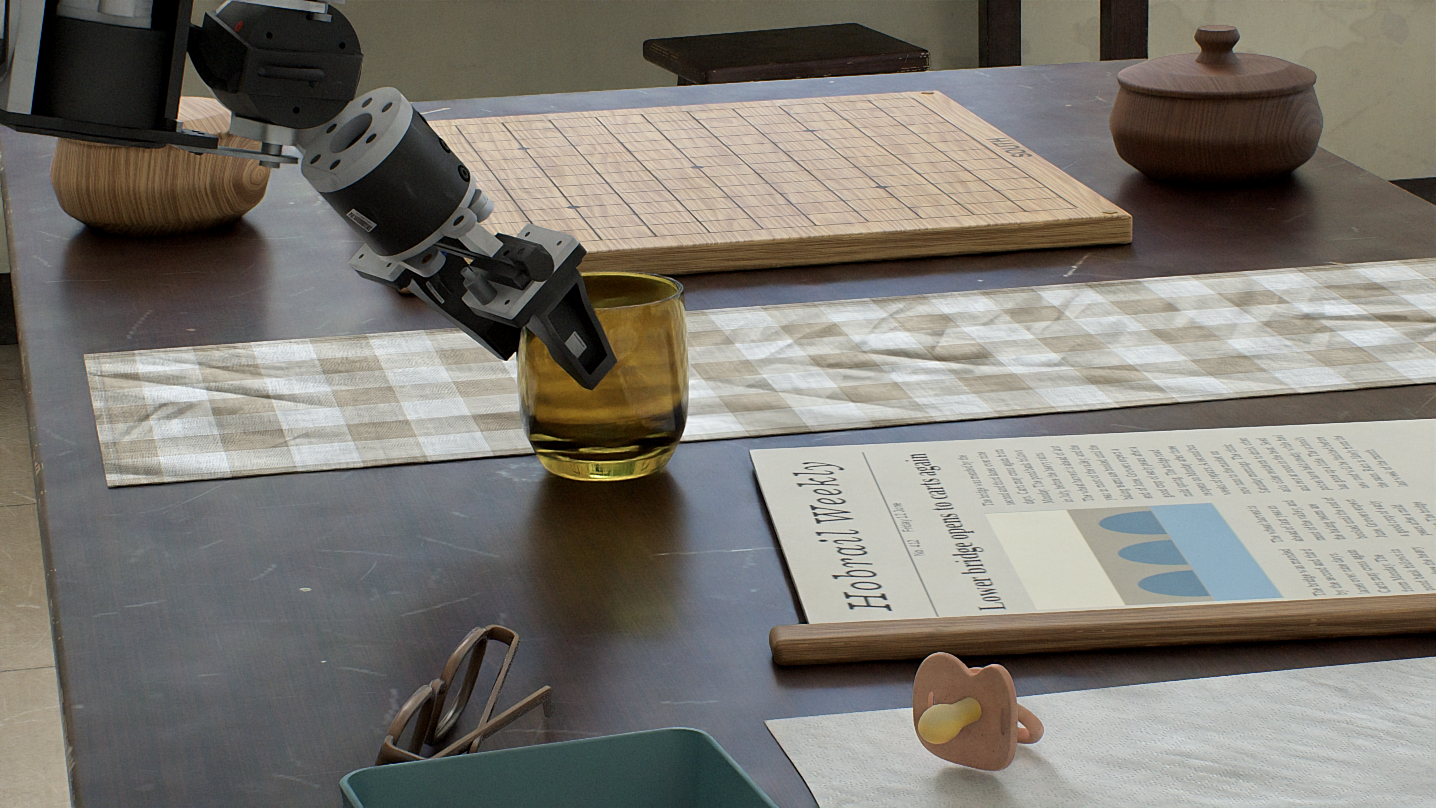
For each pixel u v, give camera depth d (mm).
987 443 1711
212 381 1878
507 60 5098
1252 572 1514
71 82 1533
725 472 1699
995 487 1641
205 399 1843
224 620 1505
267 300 2053
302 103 1575
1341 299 1995
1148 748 1336
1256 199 2254
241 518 1645
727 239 2095
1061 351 1899
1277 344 1903
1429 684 1395
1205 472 1657
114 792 1318
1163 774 1310
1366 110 5383
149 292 2078
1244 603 1462
